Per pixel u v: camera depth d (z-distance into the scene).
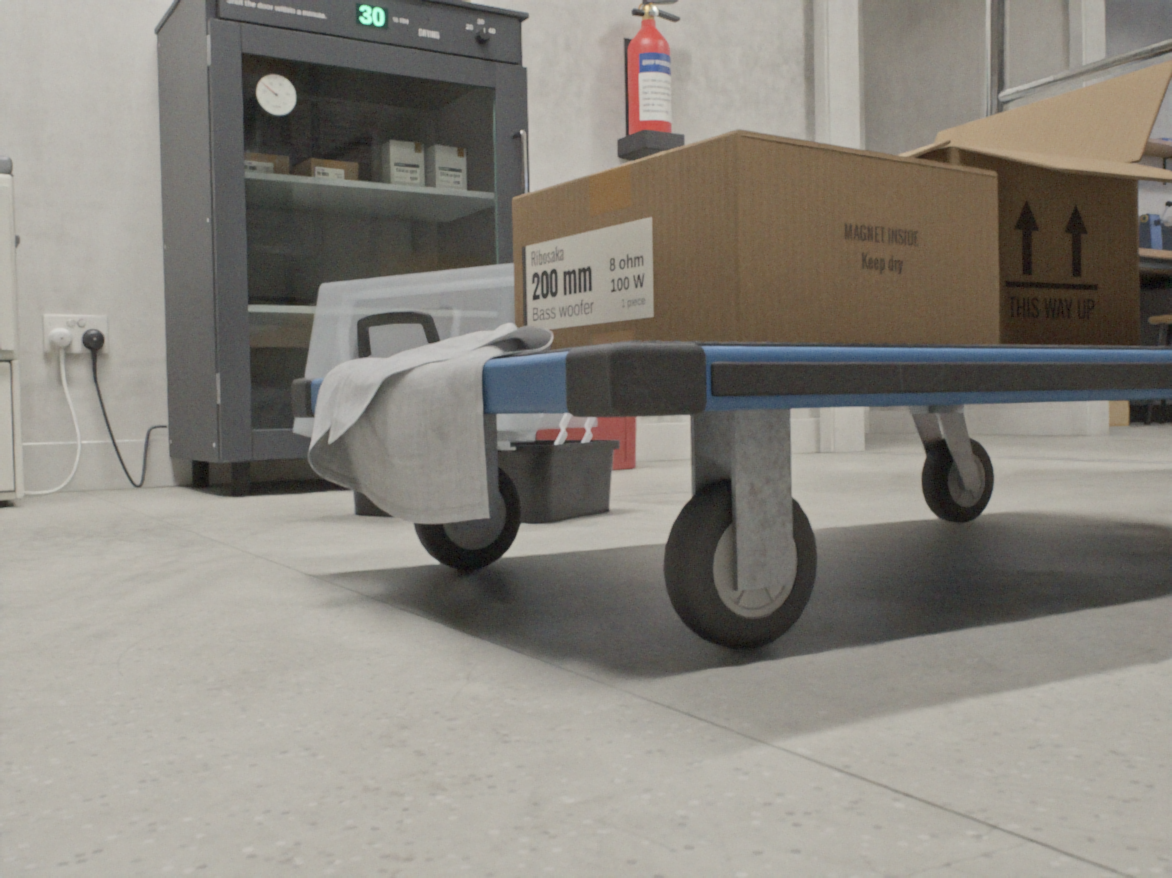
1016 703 0.537
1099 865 0.350
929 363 0.630
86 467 2.191
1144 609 0.765
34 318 2.152
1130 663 0.613
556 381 0.591
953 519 1.302
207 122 1.918
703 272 0.677
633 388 0.535
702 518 0.643
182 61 2.060
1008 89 1.351
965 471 1.295
